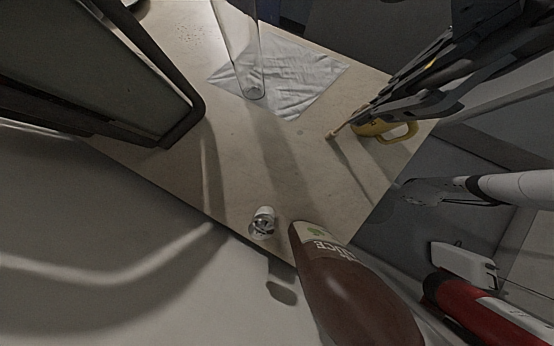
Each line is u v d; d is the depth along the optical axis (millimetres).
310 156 248
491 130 826
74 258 94
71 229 111
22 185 124
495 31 67
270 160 245
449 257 776
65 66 113
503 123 765
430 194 339
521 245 832
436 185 345
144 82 162
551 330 251
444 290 366
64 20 100
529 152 833
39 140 204
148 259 119
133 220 152
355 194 234
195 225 202
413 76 96
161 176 236
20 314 64
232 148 249
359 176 241
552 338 240
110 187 185
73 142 253
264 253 226
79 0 102
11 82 149
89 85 130
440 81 83
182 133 241
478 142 930
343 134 258
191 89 199
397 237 902
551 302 655
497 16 64
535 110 657
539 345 239
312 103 272
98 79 132
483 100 743
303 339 122
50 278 80
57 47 105
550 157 803
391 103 107
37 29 95
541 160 841
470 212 943
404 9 303
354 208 229
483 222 930
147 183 249
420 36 325
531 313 671
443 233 911
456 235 910
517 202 207
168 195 246
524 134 764
